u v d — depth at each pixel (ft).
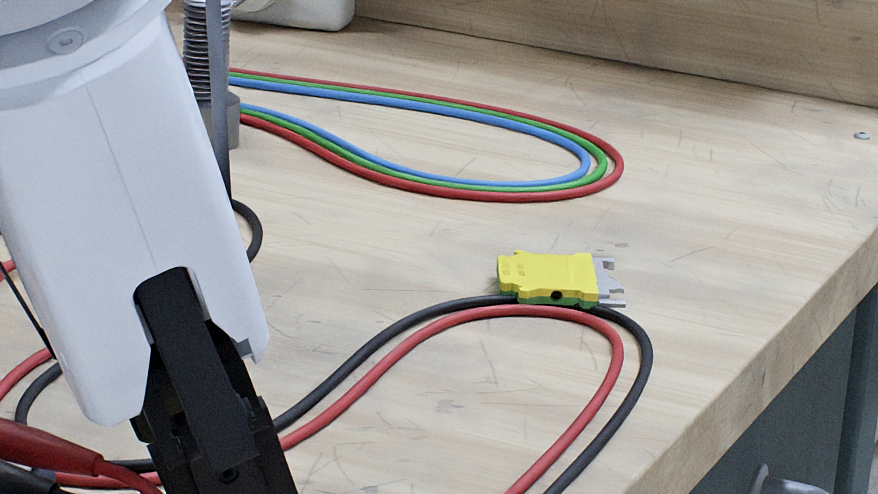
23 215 1.715
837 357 3.641
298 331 2.756
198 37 3.319
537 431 2.530
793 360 2.933
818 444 3.639
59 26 1.702
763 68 3.807
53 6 1.651
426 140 3.464
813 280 3.003
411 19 4.054
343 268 2.956
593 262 2.955
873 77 3.731
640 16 3.873
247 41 3.917
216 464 1.825
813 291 2.970
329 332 2.759
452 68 3.828
